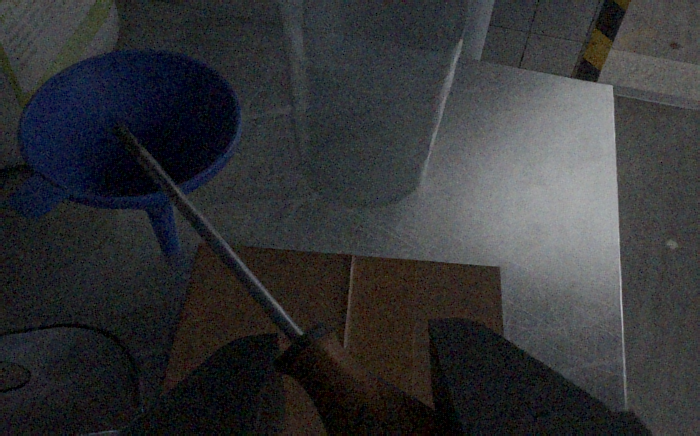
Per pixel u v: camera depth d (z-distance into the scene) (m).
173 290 0.462
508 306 0.484
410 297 0.474
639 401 1.438
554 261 0.511
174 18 0.624
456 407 0.160
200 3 1.040
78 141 0.405
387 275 0.483
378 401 0.192
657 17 2.254
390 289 0.476
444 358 0.185
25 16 0.452
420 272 0.487
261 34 0.624
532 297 0.490
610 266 0.514
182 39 0.609
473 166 0.558
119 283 0.460
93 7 0.535
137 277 0.465
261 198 0.515
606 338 0.477
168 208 0.439
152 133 0.432
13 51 0.448
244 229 0.497
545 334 0.474
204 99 0.420
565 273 0.506
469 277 0.490
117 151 0.425
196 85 0.421
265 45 0.616
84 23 0.526
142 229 0.488
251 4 1.028
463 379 0.173
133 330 0.442
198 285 0.462
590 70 1.950
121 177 0.426
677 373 1.486
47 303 0.446
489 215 0.530
